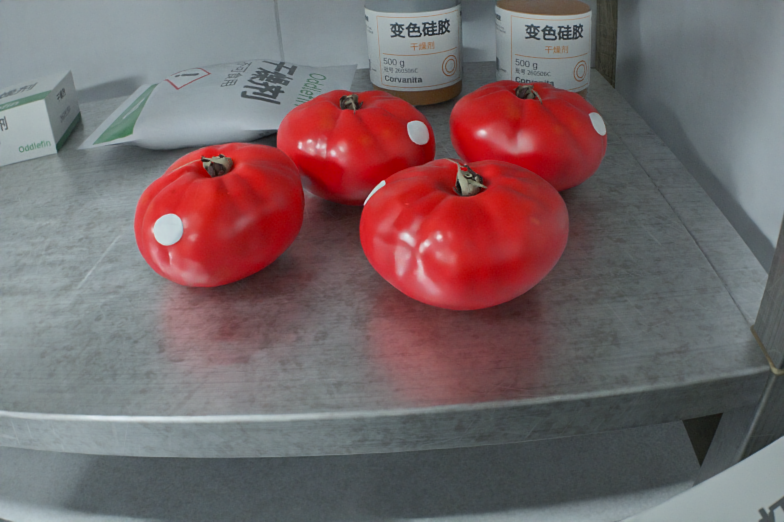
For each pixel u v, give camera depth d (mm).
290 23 766
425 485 501
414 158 424
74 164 573
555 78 561
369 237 343
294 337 349
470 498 487
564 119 416
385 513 481
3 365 338
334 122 427
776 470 120
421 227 320
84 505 488
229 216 350
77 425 307
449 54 584
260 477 516
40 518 470
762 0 377
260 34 772
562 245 330
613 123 560
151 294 390
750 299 344
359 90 660
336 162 415
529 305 358
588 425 310
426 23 559
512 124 419
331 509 487
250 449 314
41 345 353
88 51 769
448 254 310
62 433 311
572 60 555
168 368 334
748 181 458
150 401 313
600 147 425
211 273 355
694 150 558
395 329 349
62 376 330
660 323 335
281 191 368
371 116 424
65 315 377
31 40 751
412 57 575
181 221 345
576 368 314
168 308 377
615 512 458
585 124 417
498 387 308
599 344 327
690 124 559
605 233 412
